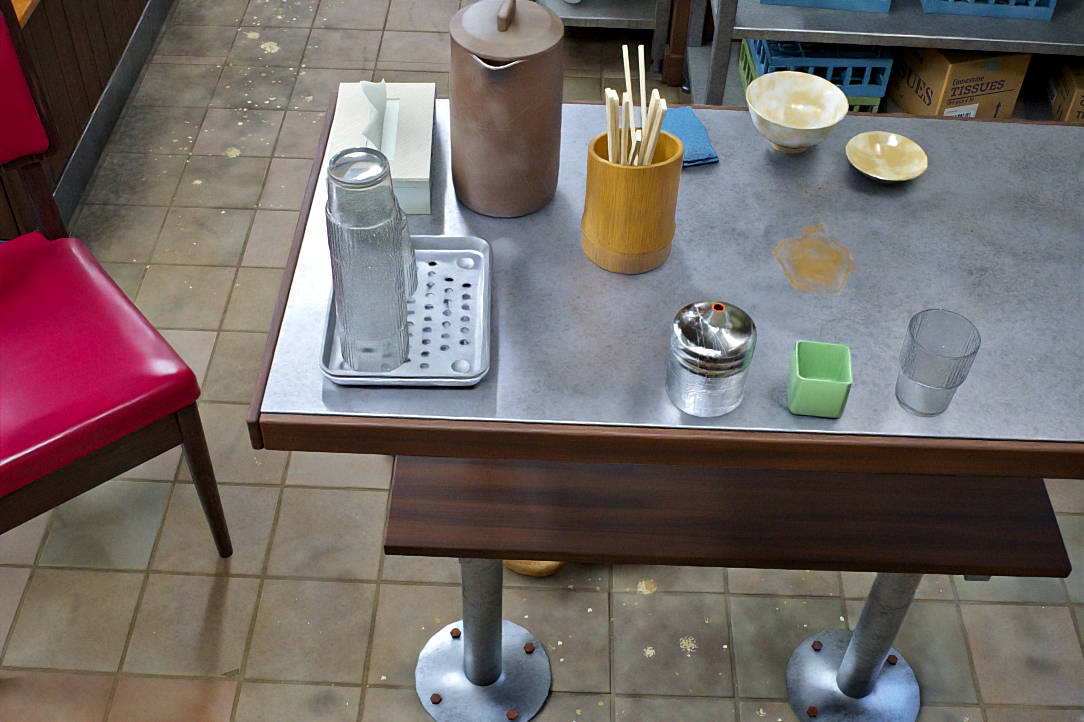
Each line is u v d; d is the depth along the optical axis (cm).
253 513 220.3
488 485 147.2
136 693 194.5
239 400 239.4
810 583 212.8
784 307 126.3
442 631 203.5
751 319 113.0
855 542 142.6
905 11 261.1
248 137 300.4
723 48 257.7
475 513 144.2
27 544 214.0
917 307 126.9
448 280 127.8
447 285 126.3
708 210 137.2
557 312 124.9
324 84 317.6
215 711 192.7
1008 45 254.9
